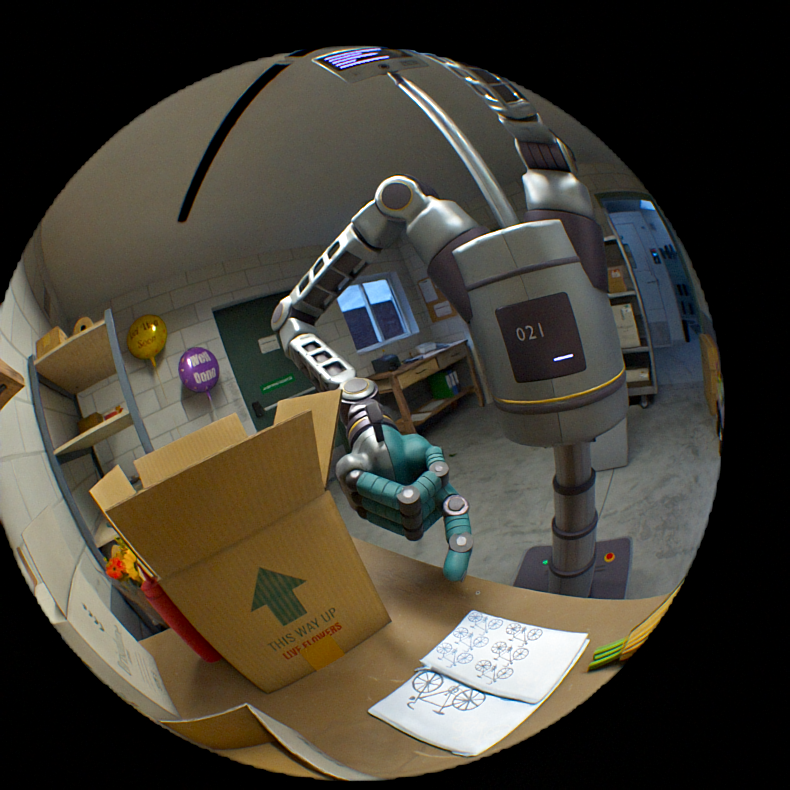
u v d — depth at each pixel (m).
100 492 0.252
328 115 1.102
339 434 3.748
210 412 2.743
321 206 2.433
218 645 0.271
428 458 0.443
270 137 1.175
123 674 0.177
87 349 1.059
